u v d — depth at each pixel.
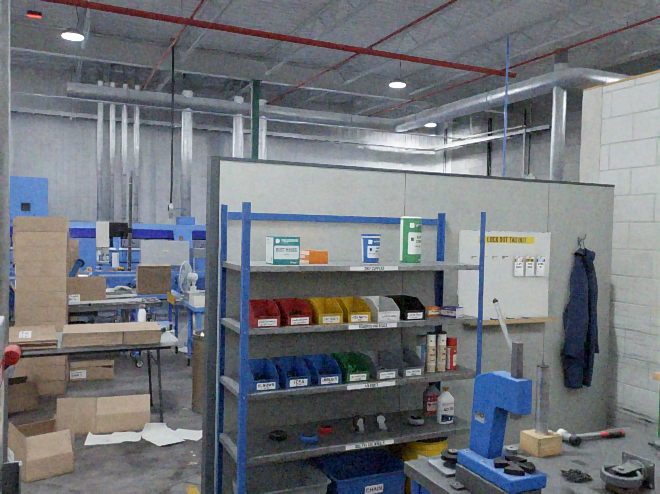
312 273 3.689
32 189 13.164
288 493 3.249
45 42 11.744
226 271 3.465
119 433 5.050
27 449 4.079
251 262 3.384
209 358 3.443
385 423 3.718
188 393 6.295
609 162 4.780
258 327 3.126
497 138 16.734
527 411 1.874
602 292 4.719
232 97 15.588
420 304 3.602
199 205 16.688
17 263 5.974
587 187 4.611
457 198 4.117
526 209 4.372
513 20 10.844
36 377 5.734
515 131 15.818
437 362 3.702
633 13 9.146
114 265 11.752
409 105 18.145
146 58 12.527
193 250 12.563
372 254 3.476
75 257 8.601
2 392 0.894
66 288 6.142
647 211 4.471
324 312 3.529
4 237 2.060
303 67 13.975
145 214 16.097
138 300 7.400
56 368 6.128
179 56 12.802
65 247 6.112
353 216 3.781
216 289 3.444
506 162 16.736
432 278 4.057
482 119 17.679
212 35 12.070
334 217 3.726
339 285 3.769
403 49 12.688
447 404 3.730
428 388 3.880
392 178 3.898
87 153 15.448
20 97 14.777
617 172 4.706
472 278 4.167
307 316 3.247
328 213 3.719
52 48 11.798
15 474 0.934
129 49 12.383
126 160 14.396
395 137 19.188
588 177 4.955
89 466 4.357
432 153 19.792
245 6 10.451
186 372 7.196
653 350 4.420
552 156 11.835
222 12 9.474
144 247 12.076
